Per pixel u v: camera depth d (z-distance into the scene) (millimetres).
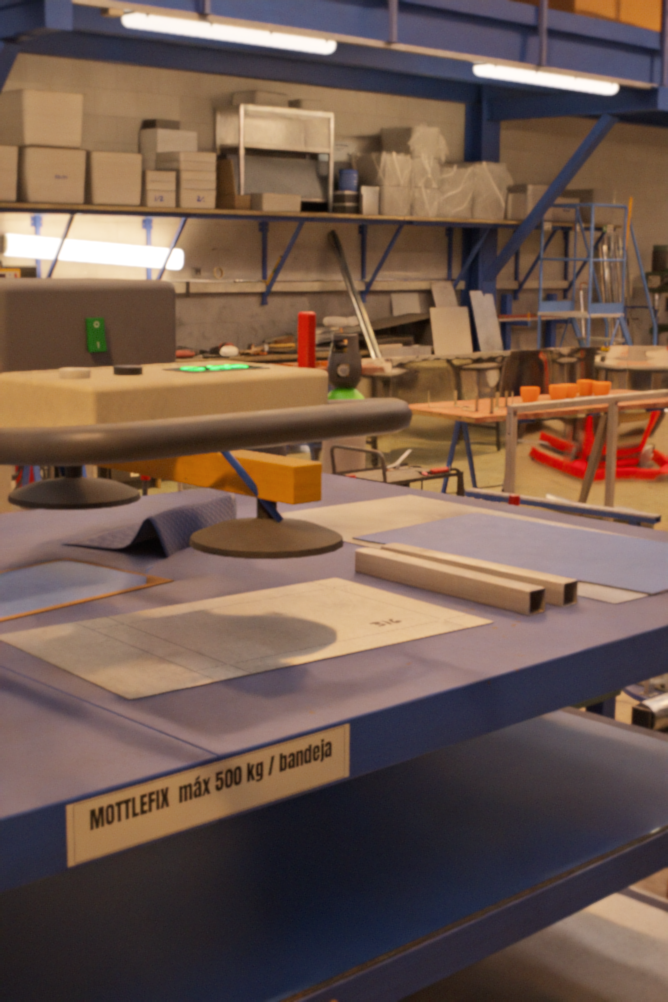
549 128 14511
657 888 4097
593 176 15101
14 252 10397
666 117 15703
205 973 1388
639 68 12110
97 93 10841
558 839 1720
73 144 10077
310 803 1827
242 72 11638
